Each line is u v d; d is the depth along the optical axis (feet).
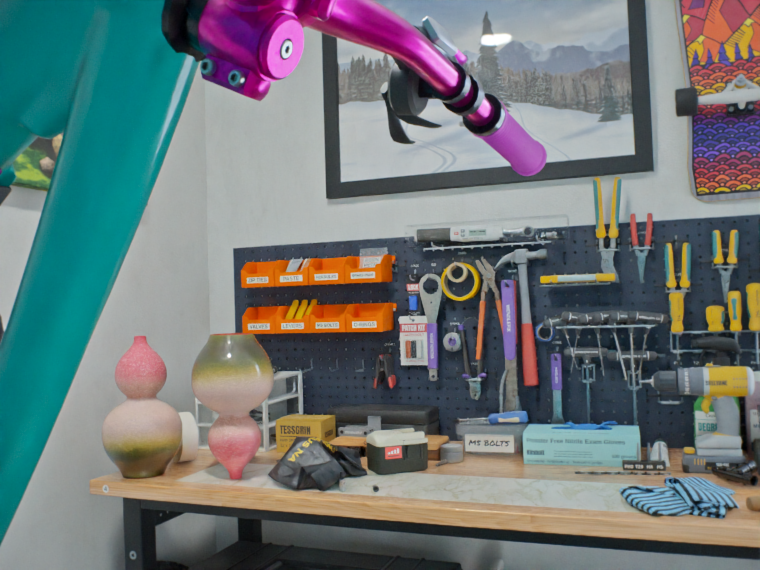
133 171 1.339
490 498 4.289
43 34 1.362
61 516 5.272
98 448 5.657
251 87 1.245
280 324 6.410
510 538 4.227
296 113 6.826
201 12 1.248
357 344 6.467
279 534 6.834
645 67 5.643
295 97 6.833
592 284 5.576
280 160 6.880
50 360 1.405
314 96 6.761
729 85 5.245
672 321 5.377
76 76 1.358
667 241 5.549
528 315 5.808
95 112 1.306
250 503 4.585
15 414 1.413
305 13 1.275
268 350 6.788
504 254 6.008
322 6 1.264
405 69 1.769
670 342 5.518
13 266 4.967
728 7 5.388
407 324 6.201
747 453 5.123
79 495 5.447
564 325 5.642
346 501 4.352
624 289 5.665
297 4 1.258
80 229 1.335
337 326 6.213
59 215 1.339
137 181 1.356
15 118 1.452
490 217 6.153
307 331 6.316
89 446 5.568
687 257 5.421
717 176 5.445
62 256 1.344
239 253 6.914
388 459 4.979
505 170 6.031
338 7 1.359
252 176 6.987
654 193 5.686
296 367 6.681
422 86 1.798
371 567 5.379
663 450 5.167
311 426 5.817
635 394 5.506
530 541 4.185
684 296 5.443
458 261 6.147
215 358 4.797
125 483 4.944
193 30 1.264
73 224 1.333
